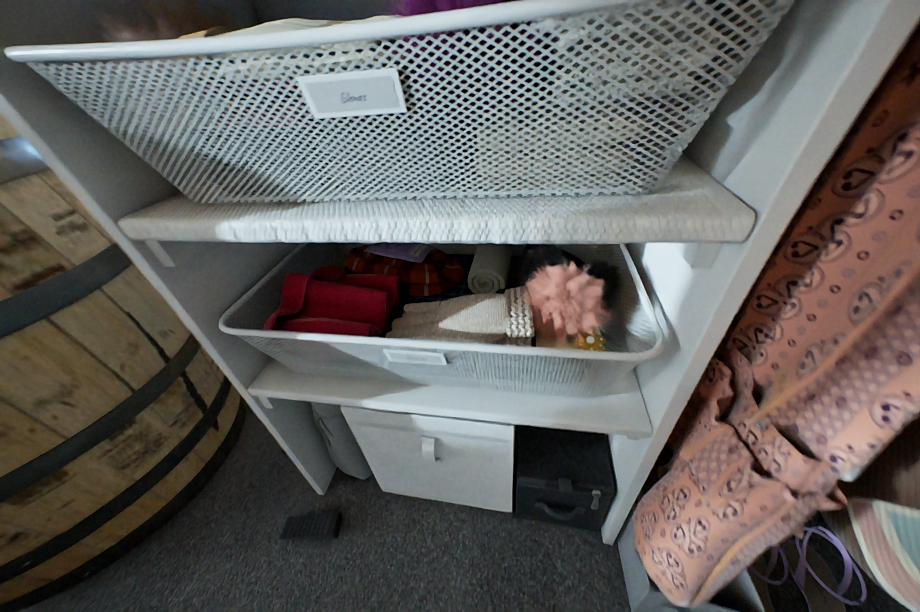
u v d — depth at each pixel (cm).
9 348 51.3
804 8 23.9
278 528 75.5
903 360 23.1
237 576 69.7
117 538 72.3
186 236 37.2
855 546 32.7
